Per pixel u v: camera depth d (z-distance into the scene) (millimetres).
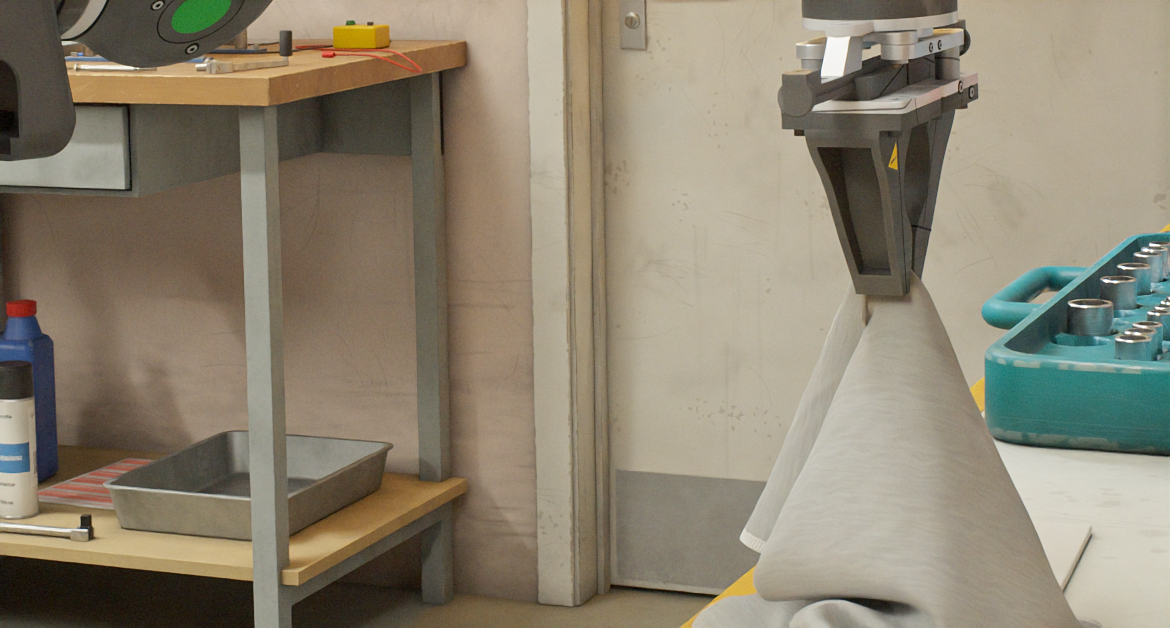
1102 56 3992
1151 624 1050
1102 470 1305
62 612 4364
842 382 991
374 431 4451
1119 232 4010
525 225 4295
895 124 935
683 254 4304
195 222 4550
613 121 4328
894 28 950
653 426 4358
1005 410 1361
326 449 4350
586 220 4309
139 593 4465
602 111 4328
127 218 4605
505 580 4380
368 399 4449
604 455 4377
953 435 969
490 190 4314
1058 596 976
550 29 4226
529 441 4335
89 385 4675
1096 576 1119
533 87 4249
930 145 991
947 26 1042
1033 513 1225
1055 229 4050
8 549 4020
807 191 4206
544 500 4321
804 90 902
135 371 4633
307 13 4417
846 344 1004
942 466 964
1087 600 1085
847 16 954
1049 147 4040
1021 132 4055
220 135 4065
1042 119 4040
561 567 4322
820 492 973
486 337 4346
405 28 4345
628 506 4391
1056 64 4022
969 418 975
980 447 973
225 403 4565
